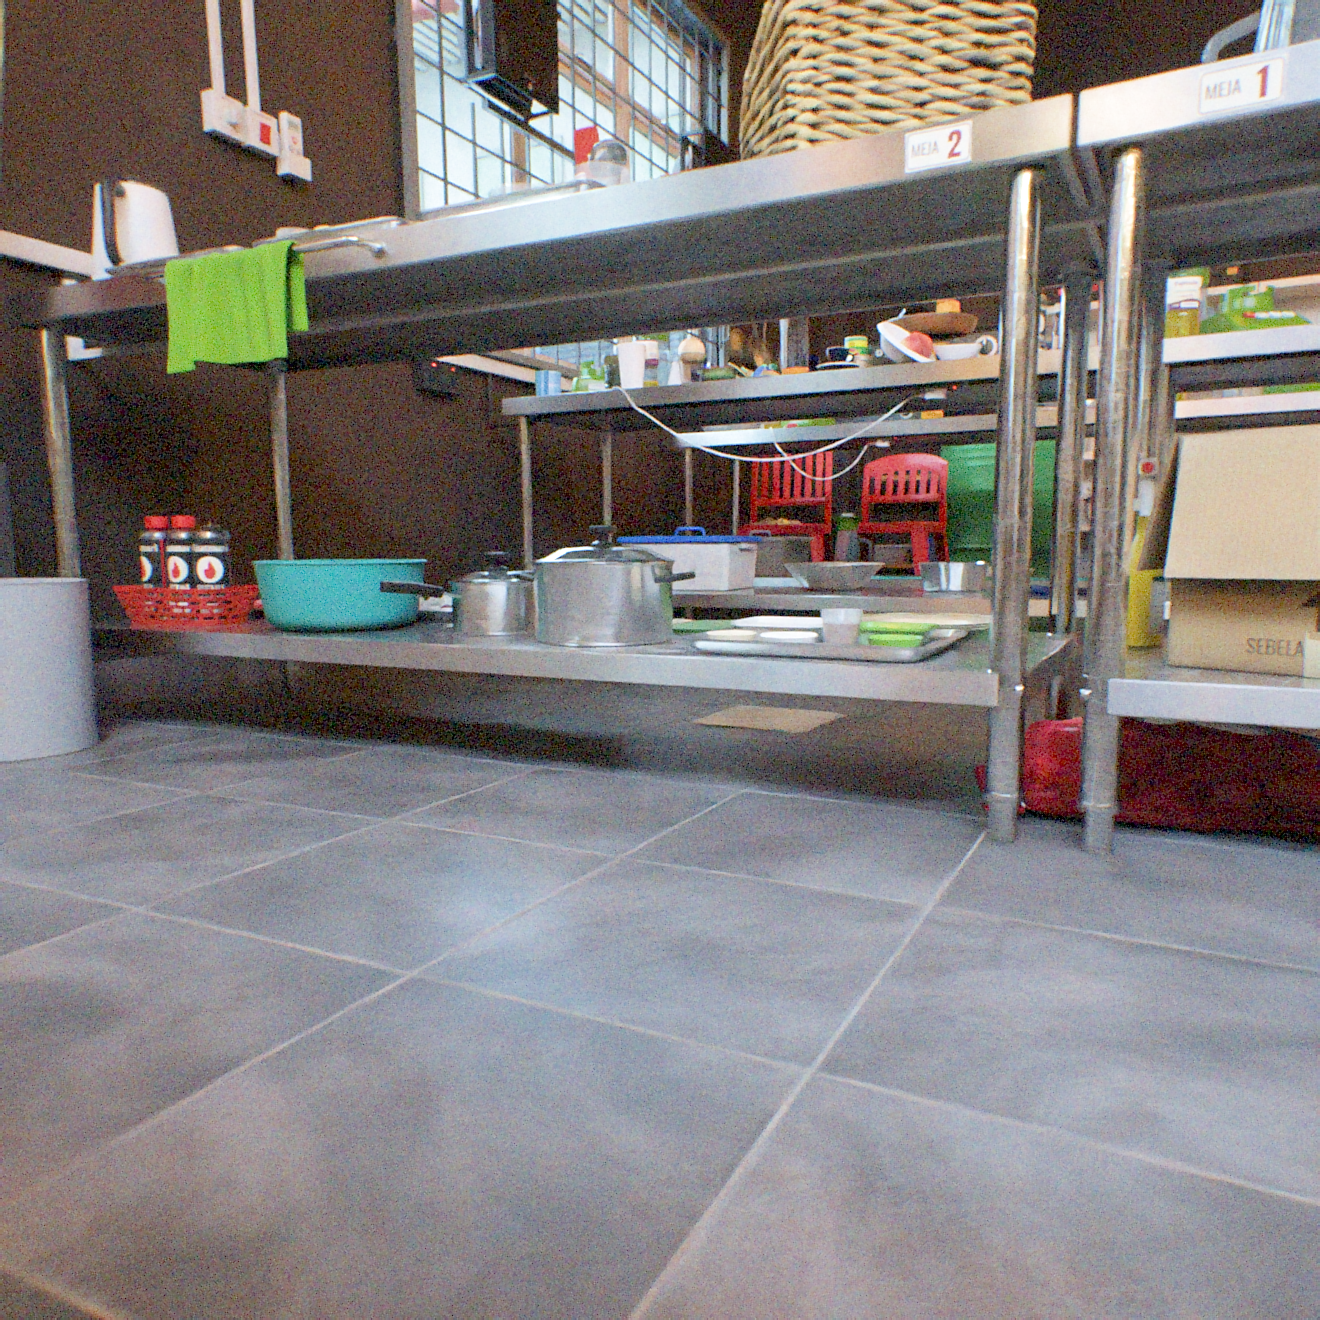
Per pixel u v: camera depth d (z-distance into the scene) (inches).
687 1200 21.77
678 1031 29.11
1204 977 32.70
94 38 85.85
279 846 47.20
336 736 73.85
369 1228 21.03
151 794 57.30
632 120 160.12
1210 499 45.22
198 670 96.33
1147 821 48.90
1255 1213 21.49
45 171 82.66
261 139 98.63
